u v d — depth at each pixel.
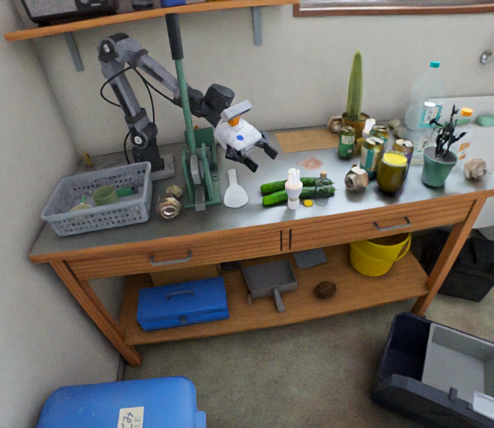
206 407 1.131
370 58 1.089
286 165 1.005
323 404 1.110
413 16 1.002
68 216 0.747
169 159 1.060
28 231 0.790
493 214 1.077
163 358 1.306
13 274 0.704
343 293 1.267
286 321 1.186
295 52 1.046
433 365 1.036
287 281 1.339
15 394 0.642
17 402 0.643
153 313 1.136
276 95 1.141
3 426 0.599
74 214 0.748
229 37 0.985
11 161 0.750
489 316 1.321
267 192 0.894
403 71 1.135
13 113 0.774
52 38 0.892
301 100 1.167
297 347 1.315
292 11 0.955
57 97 1.013
